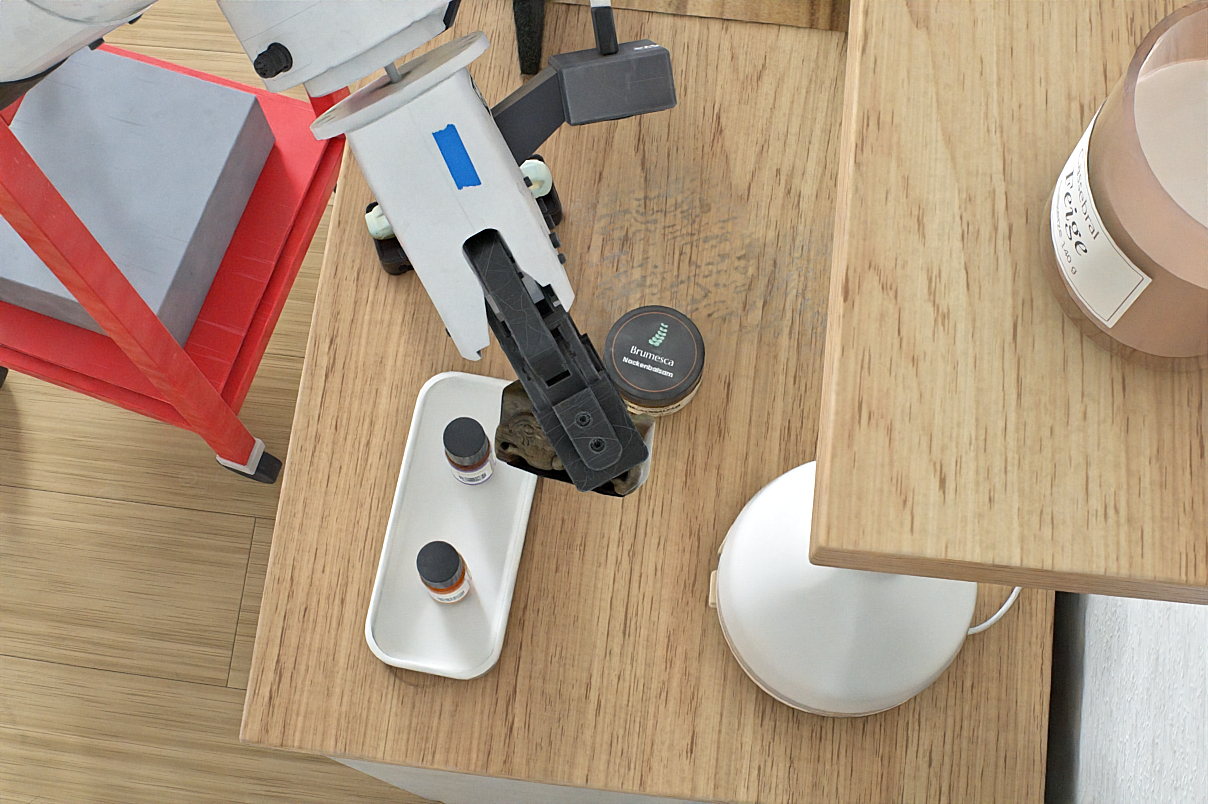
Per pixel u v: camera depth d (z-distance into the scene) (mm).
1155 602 762
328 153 1685
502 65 981
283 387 1821
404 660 856
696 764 853
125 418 1811
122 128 1569
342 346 927
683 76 978
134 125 1569
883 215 473
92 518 1776
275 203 1652
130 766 1692
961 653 870
